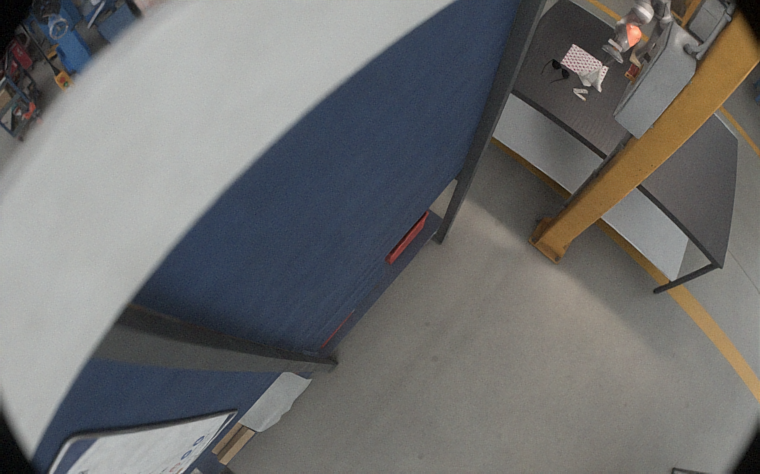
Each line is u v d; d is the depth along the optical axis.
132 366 0.437
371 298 2.075
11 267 0.150
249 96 0.274
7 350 0.163
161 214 0.271
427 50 0.583
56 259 0.189
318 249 0.797
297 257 0.728
